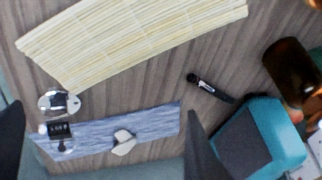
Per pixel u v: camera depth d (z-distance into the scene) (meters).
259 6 0.307
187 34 0.301
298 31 0.369
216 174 0.073
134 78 0.358
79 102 0.362
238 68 0.407
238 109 0.494
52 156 0.475
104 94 0.369
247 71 0.421
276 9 0.318
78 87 0.322
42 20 0.243
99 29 0.263
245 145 0.461
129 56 0.308
